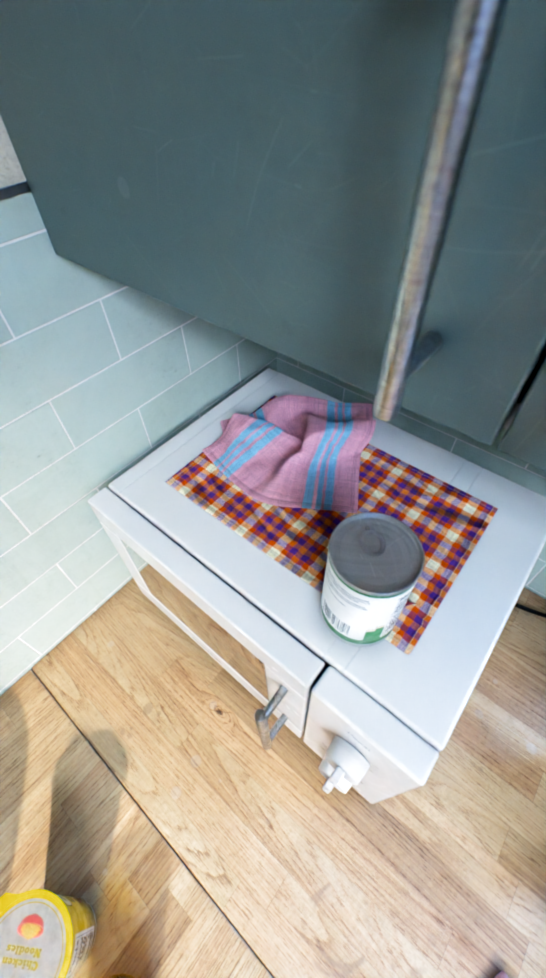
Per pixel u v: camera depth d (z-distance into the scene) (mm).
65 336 444
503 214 154
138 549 492
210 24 179
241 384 725
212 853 507
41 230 380
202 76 196
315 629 404
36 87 272
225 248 251
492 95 136
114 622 696
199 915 474
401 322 158
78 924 420
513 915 466
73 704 618
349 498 502
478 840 508
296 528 478
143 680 637
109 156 267
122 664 653
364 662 383
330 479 522
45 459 497
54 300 418
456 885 483
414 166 163
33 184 344
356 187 181
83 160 286
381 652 388
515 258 159
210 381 658
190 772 560
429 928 462
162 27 194
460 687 367
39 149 310
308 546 463
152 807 537
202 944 459
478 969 442
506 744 570
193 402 651
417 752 339
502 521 477
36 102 281
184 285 297
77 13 219
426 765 333
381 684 371
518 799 532
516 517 480
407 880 487
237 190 221
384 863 497
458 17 101
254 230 230
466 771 552
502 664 636
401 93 151
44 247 388
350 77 159
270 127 190
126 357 517
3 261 369
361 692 369
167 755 573
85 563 637
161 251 291
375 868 494
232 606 424
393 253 188
